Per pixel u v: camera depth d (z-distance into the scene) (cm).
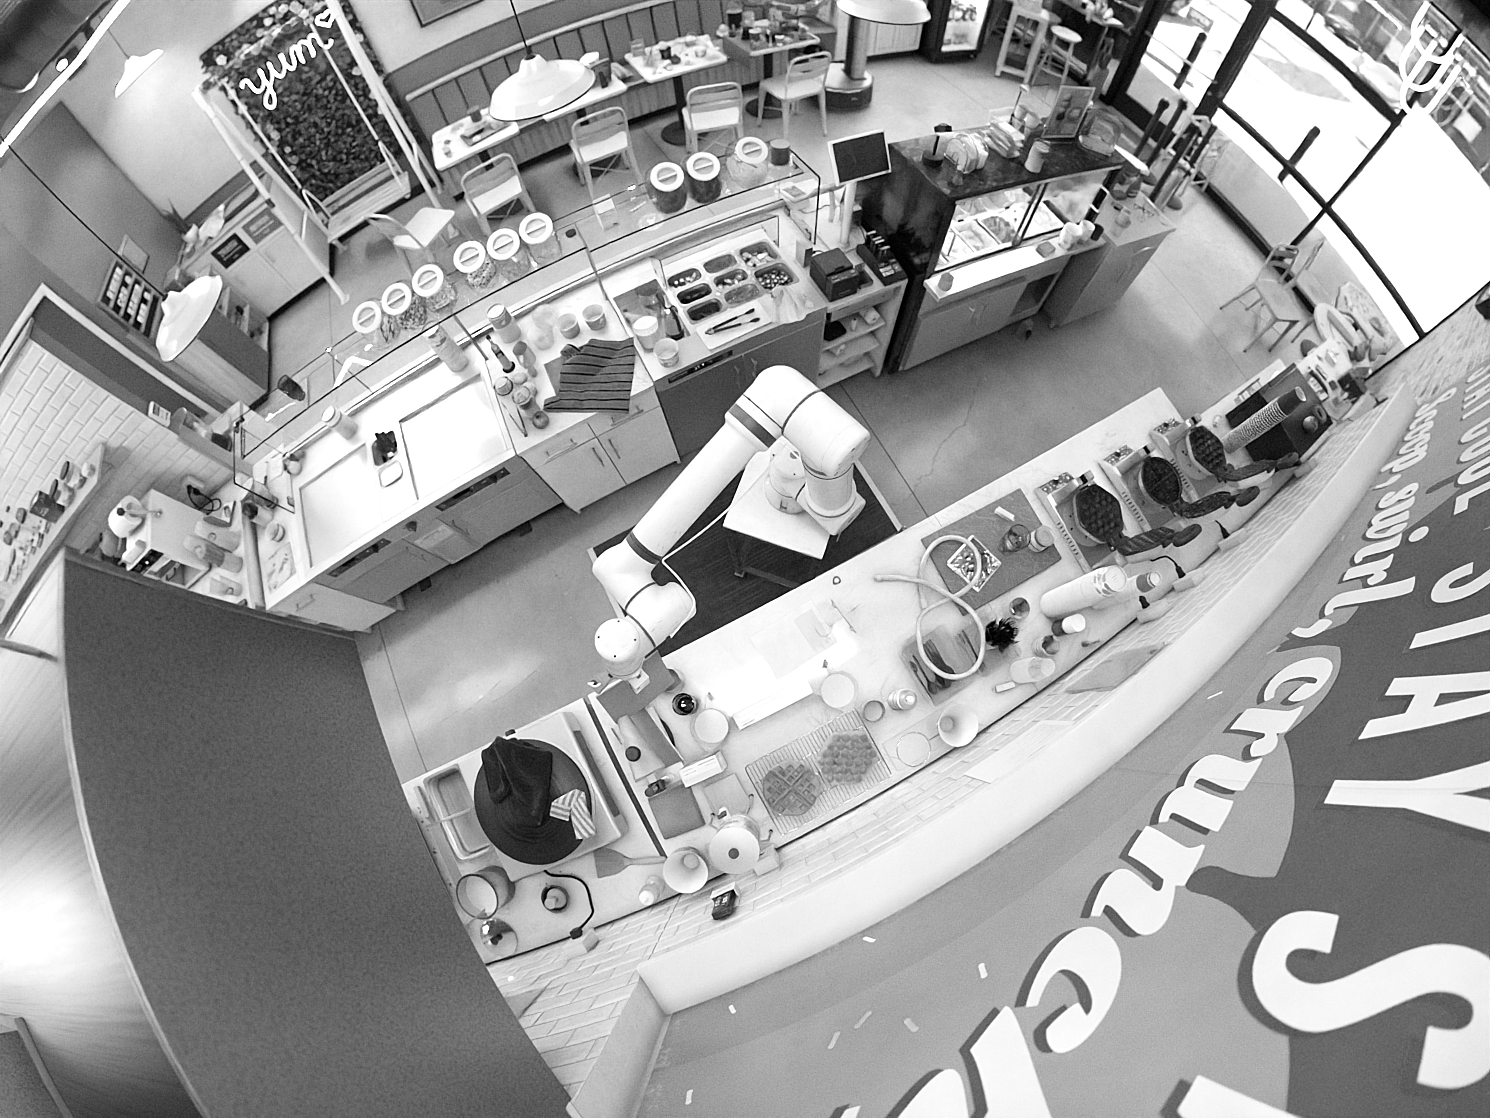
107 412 126.4
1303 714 67.8
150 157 183.1
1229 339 321.9
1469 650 37.7
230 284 293.1
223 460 195.1
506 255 176.1
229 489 204.6
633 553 126.1
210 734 38.5
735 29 320.9
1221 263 346.3
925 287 227.2
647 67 310.2
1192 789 76.4
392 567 232.1
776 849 161.9
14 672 22.1
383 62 259.1
